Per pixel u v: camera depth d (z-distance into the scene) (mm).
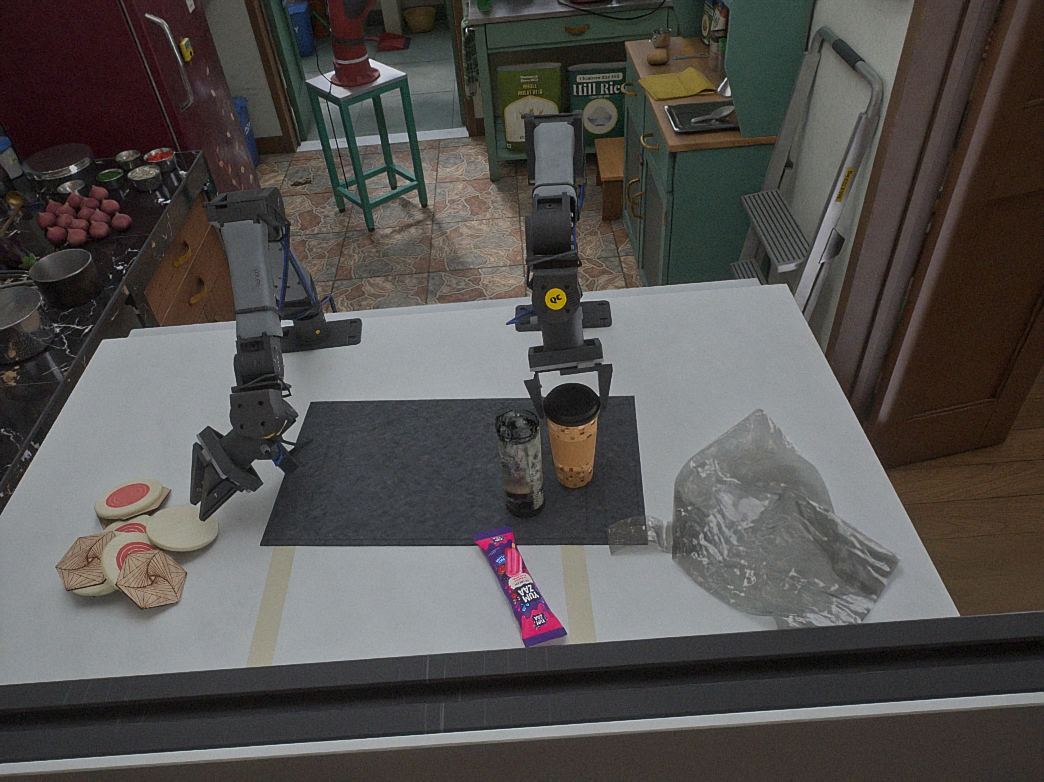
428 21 5521
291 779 365
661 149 2307
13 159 2376
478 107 4097
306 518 1188
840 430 1246
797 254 1932
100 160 2456
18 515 1244
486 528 1148
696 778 382
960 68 1495
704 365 1388
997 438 2282
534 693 371
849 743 360
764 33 1978
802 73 1962
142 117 2464
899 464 2263
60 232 2046
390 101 4660
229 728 360
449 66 5025
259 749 351
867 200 1724
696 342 1437
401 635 1032
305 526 1177
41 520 1232
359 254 3386
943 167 1647
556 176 1055
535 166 1088
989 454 2285
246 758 349
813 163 2040
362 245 3440
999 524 2102
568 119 1131
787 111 2029
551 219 994
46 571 1156
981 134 1563
